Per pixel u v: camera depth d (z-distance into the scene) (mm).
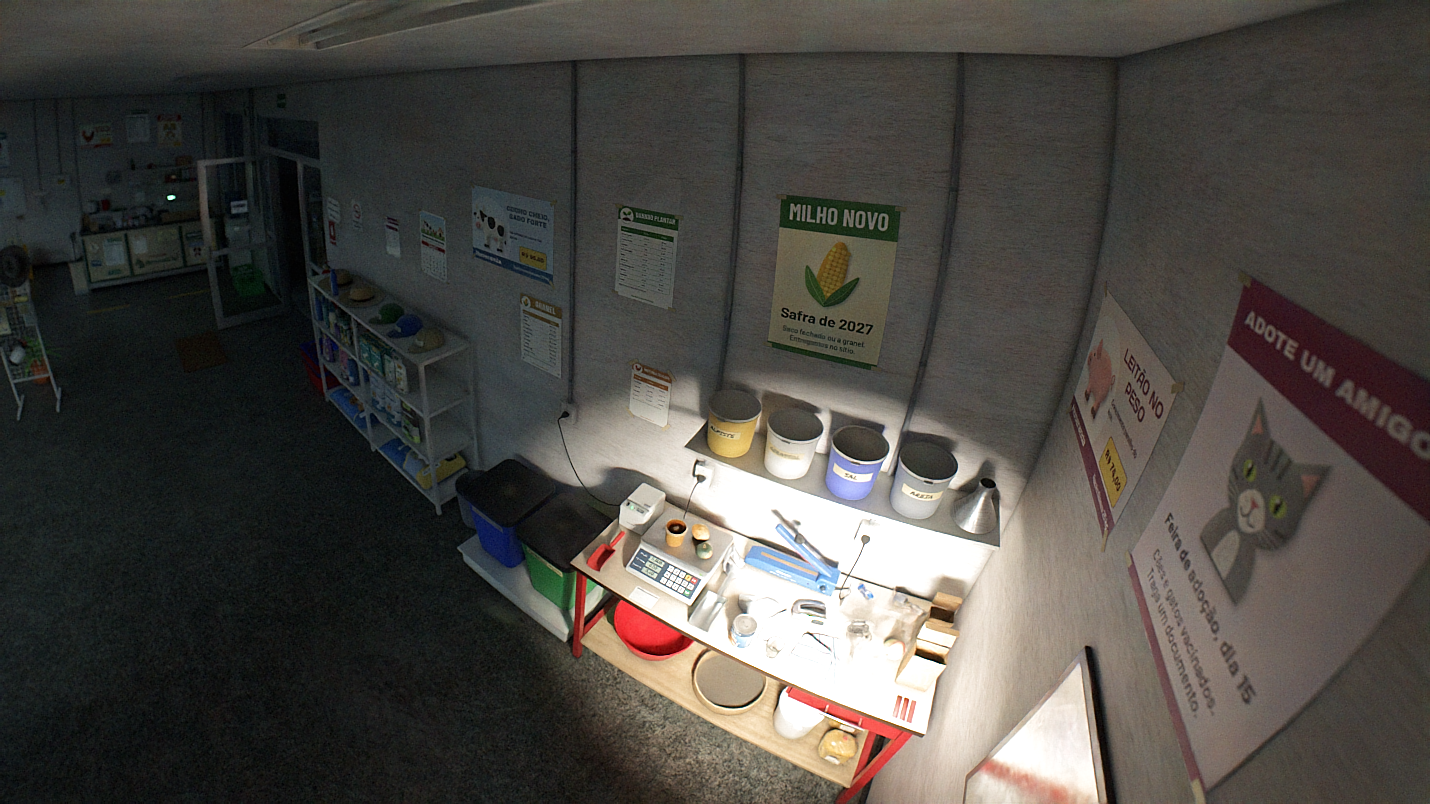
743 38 1258
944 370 1248
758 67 1664
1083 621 408
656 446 2047
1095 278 923
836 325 1508
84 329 4328
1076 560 536
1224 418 293
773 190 1657
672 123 1919
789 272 1625
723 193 1790
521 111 2487
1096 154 934
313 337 5106
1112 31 595
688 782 1016
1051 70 1016
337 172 4113
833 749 905
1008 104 1115
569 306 2332
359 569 2198
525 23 1079
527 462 2686
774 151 1646
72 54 1101
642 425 2097
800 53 1556
